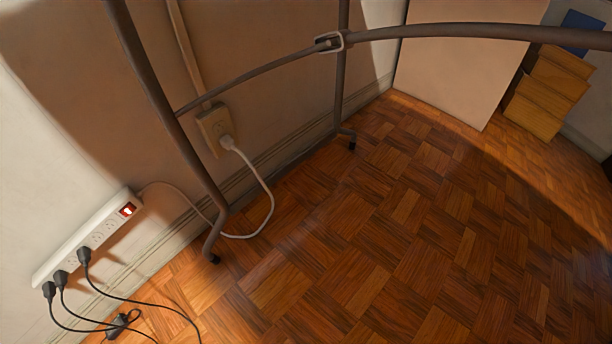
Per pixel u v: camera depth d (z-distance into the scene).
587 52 0.501
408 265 0.491
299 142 0.737
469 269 0.457
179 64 0.292
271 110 0.550
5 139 0.104
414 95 1.050
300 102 0.625
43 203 0.180
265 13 0.351
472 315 0.373
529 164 0.709
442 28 0.114
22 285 0.156
